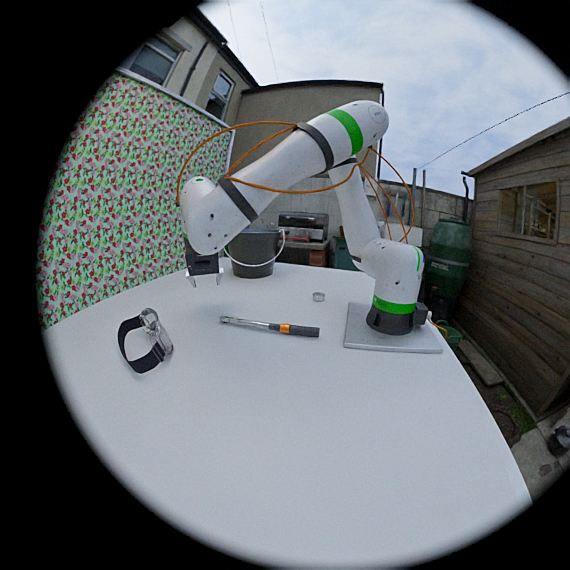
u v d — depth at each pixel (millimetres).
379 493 137
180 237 900
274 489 133
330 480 159
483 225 1808
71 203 184
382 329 536
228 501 94
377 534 74
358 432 244
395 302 515
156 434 138
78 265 267
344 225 645
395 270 499
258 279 942
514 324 1205
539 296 958
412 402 307
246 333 485
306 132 312
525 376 911
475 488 106
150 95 339
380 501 124
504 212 1935
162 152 596
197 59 1399
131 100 256
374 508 114
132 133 366
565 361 571
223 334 458
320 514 106
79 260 271
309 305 716
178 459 121
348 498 131
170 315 476
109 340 258
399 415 278
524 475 278
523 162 1031
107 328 291
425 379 369
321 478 161
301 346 468
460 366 407
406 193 2064
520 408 774
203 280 826
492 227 1640
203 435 180
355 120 326
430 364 421
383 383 362
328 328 570
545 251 915
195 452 146
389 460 190
